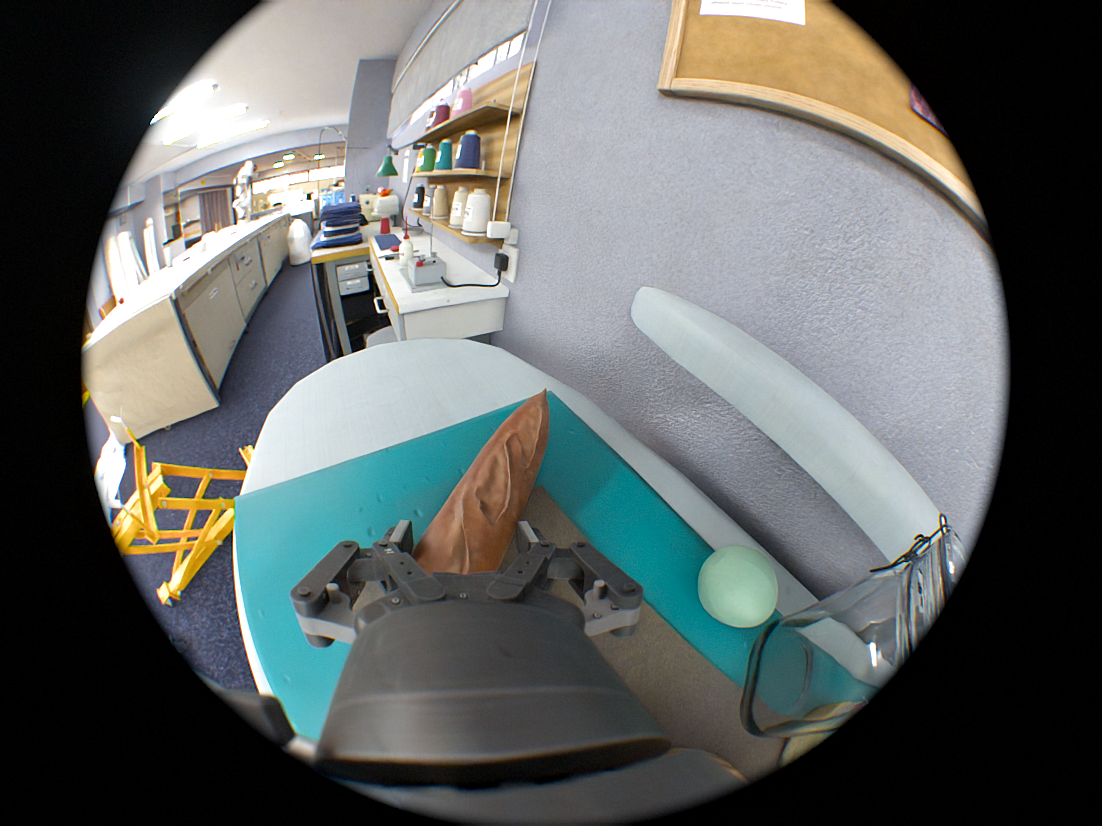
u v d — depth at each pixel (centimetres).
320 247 107.1
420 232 106.4
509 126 48.0
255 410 103.8
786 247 20.7
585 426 28.6
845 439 12.5
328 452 19.6
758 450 28.6
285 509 13.9
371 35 64.6
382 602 6.4
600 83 29.4
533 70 34.6
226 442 80.5
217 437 79.1
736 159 21.2
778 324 24.0
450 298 58.5
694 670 9.5
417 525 17.1
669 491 23.3
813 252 18.3
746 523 30.7
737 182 22.4
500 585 8.0
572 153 39.7
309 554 12.2
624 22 19.6
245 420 96.1
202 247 92.4
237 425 91.2
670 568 16.9
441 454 22.7
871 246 12.4
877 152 7.1
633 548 18.4
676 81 19.8
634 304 30.2
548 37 30.7
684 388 36.6
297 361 144.4
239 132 115.7
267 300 201.1
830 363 19.5
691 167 26.0
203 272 75.8
